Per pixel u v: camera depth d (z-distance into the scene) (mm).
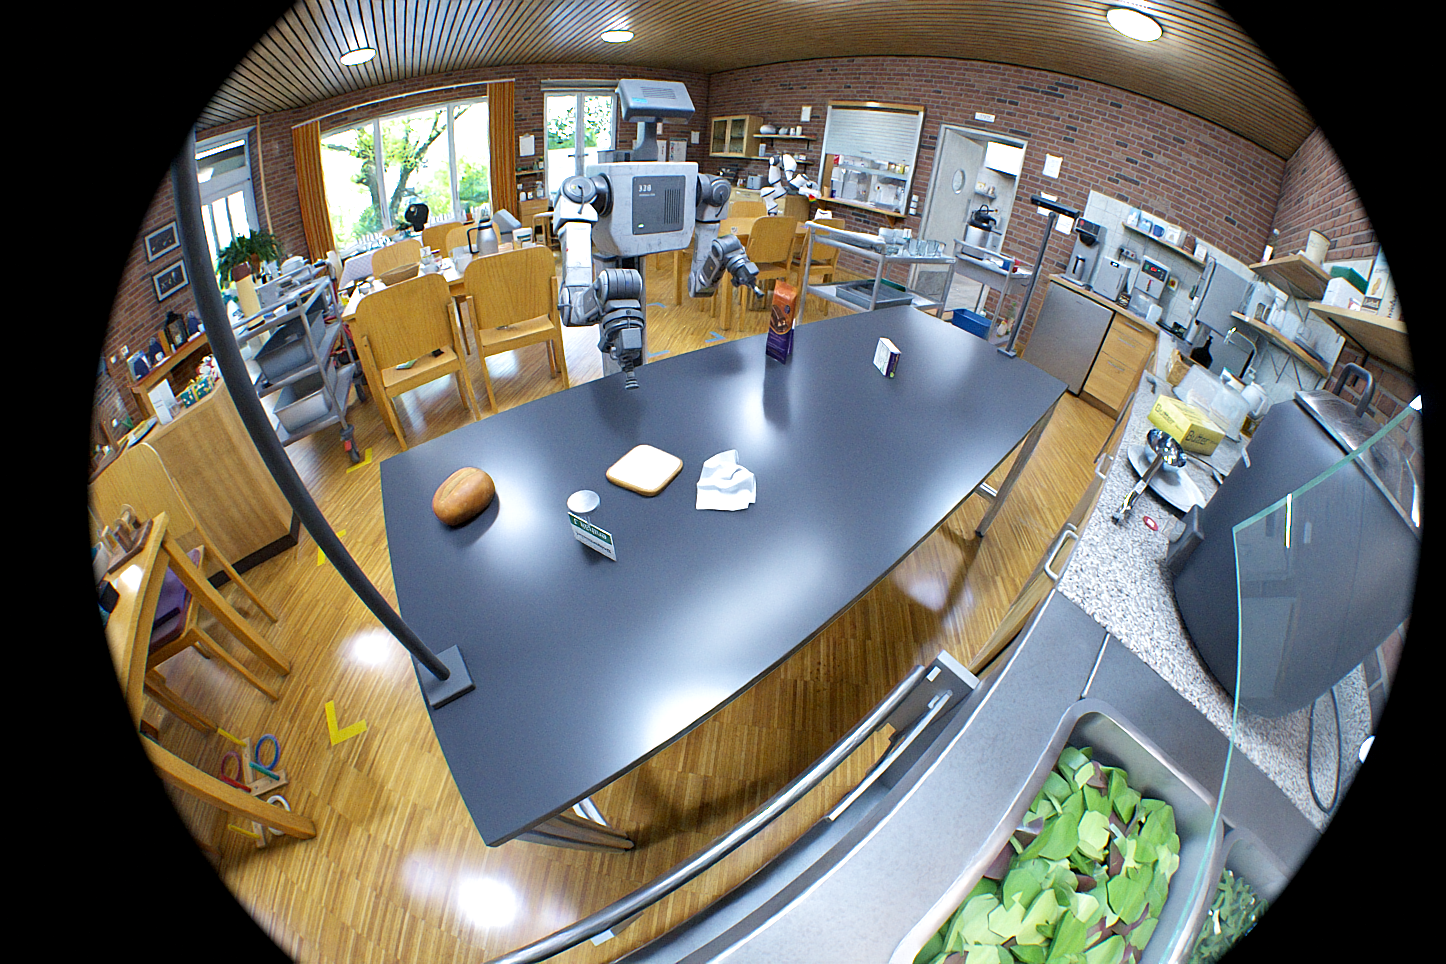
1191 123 1507
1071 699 302
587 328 3028
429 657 350
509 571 517
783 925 177
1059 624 366
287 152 2041
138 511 409
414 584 473
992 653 973
